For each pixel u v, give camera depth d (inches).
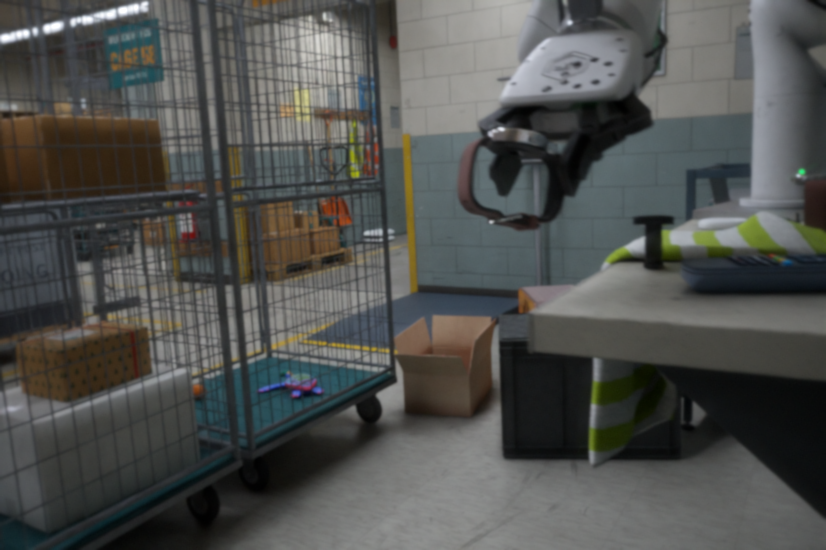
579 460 93.70
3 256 149.08
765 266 19.14
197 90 75.23
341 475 92.74
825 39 37.30
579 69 21.91
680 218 168.12
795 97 37.60
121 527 68.20
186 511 85.04
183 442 78.83
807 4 36.58
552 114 22.04
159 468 76.22
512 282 192.99
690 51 161.10
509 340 92.29
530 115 22.24
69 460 67.41
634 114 20.65
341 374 111.68
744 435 19.77
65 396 69.65
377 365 111.47
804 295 18.98
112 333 74.87
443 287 204.12
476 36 186.65
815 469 18.99
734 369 16.26
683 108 163.82
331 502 85.49
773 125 38.44
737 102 157.94
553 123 22.28
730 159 160.55
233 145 79.96
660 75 165.18
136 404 73.41
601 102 21.45
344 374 111.61
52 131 65.53
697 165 164.30
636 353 17.36
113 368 74.10
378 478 91.33
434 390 112.20
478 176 192.96
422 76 196.62
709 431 101.06
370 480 90.87
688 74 162.10
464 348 126.05
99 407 69.85
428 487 88.14
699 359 16.62
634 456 93.00
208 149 76.27
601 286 21.63
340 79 334.56
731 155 160.31
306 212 281.34
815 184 30.07
